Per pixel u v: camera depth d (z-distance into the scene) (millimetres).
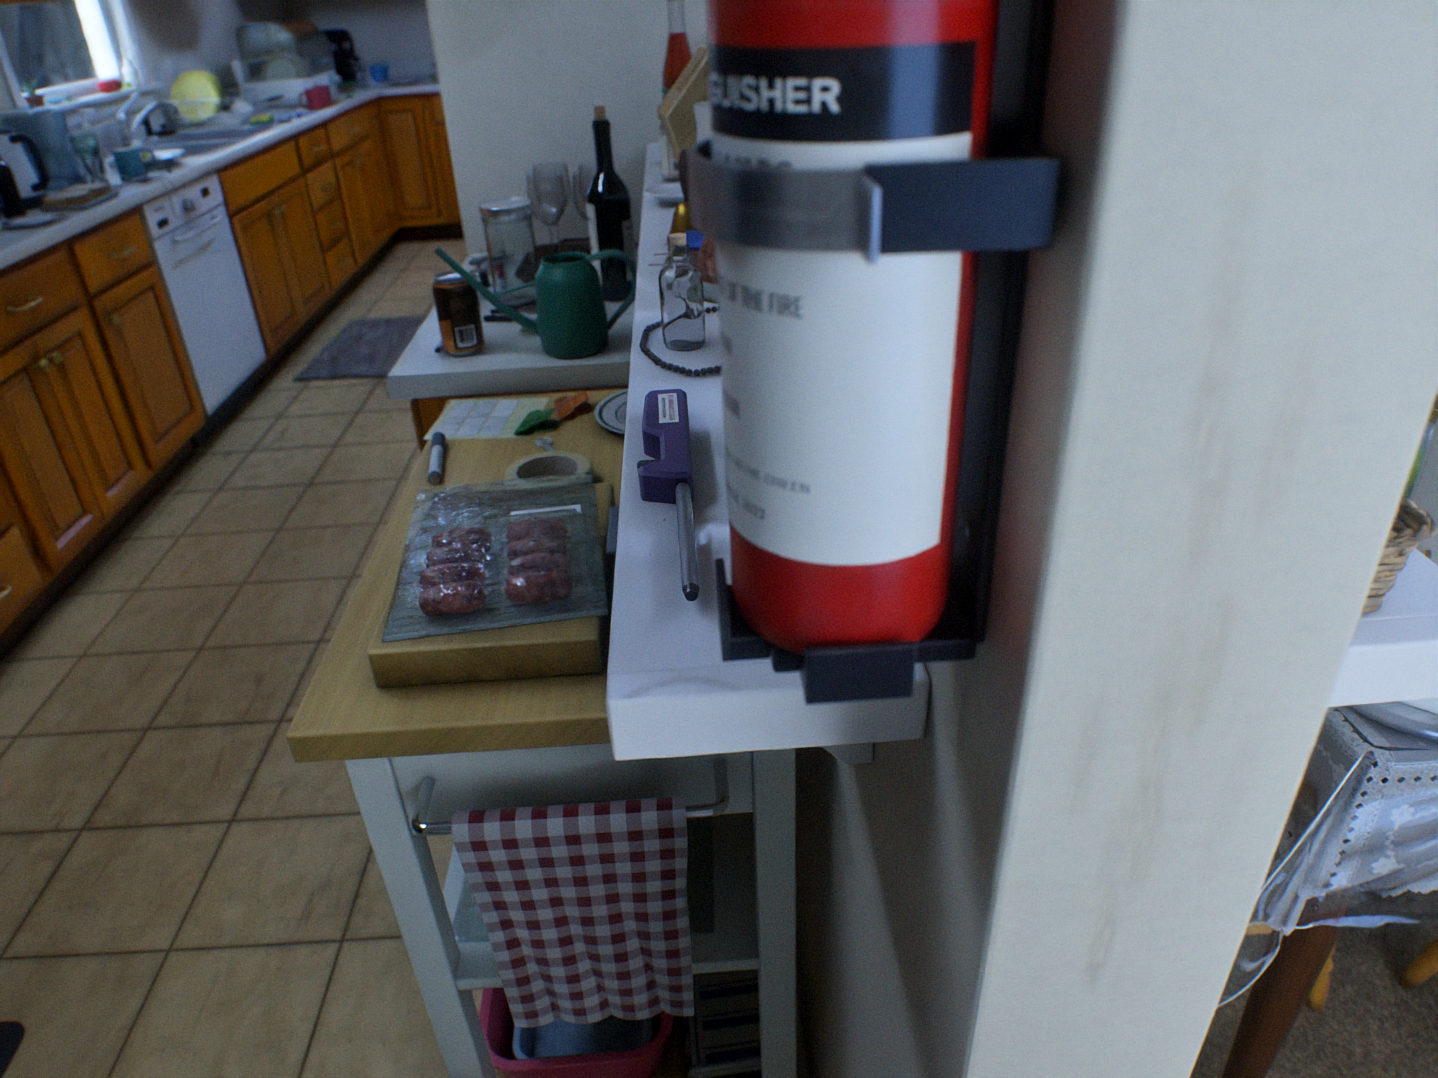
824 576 340
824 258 284
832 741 493
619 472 1227
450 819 924
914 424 314
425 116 5739
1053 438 299
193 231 3304
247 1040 1522
